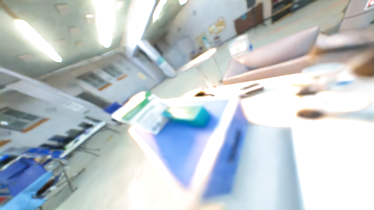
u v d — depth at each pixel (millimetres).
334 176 184
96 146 3362
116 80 6410
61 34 2955
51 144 4135
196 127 244
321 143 226
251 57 987
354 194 161
